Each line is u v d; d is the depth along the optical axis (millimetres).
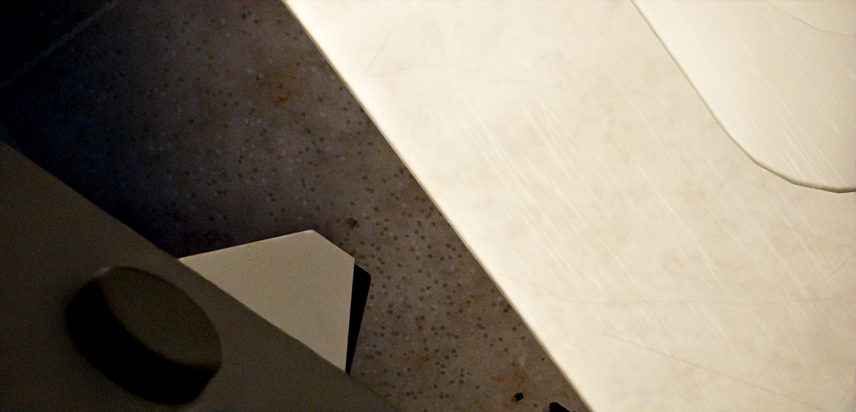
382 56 413
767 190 407
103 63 1416
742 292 417
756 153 403
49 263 74
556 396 1443
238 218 1441
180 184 1440
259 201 1432
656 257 418
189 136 1424
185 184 1439
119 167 1444
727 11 393
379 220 1419
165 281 75
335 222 1426
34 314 71
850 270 410
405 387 1465
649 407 431
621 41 402
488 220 422
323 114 1397
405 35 411
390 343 1454
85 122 1436
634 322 424
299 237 142
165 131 1426
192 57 1401
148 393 71
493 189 419
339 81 1386
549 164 415
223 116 1413
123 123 1431
